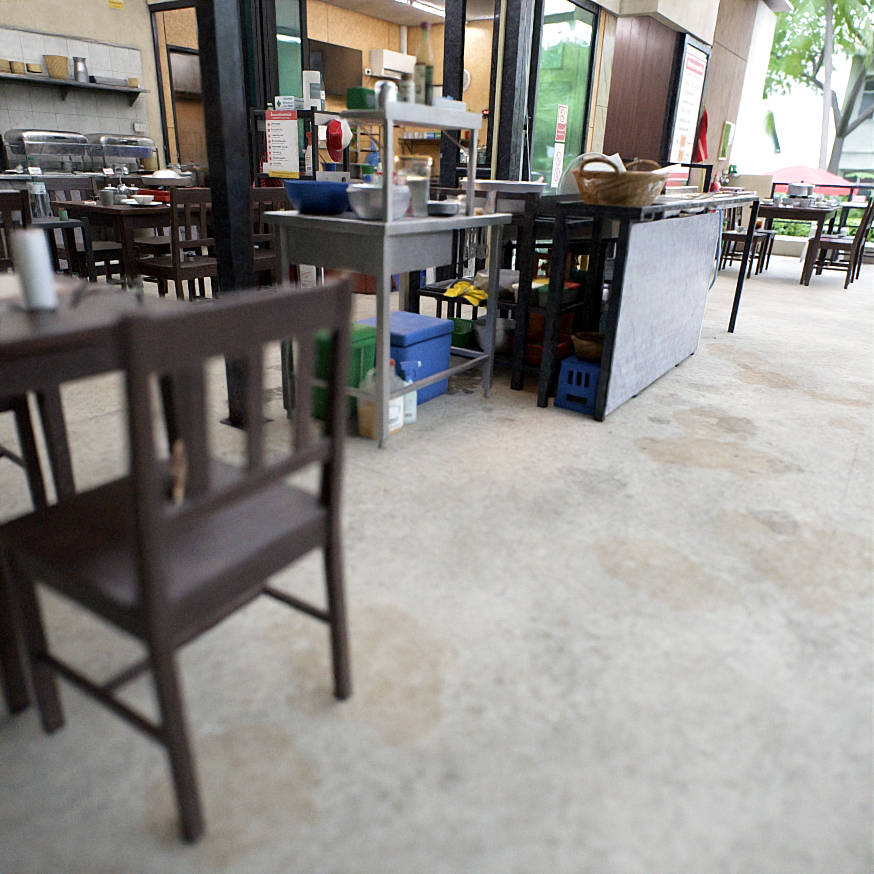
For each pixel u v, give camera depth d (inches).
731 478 98.96
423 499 89.49
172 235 148.08
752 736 53.67
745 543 81.68
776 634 65.69
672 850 44.42
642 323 123.18
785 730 54.36
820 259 303.94
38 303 53.07
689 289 145.17
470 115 101.02
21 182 210.92
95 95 245.93
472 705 55.73
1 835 43.81
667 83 307.57
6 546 45.02
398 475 96.07
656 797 48.14
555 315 119.20
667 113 277.97
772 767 50.92
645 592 71.48
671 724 54.54
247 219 101.56
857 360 165.55
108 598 38.90
